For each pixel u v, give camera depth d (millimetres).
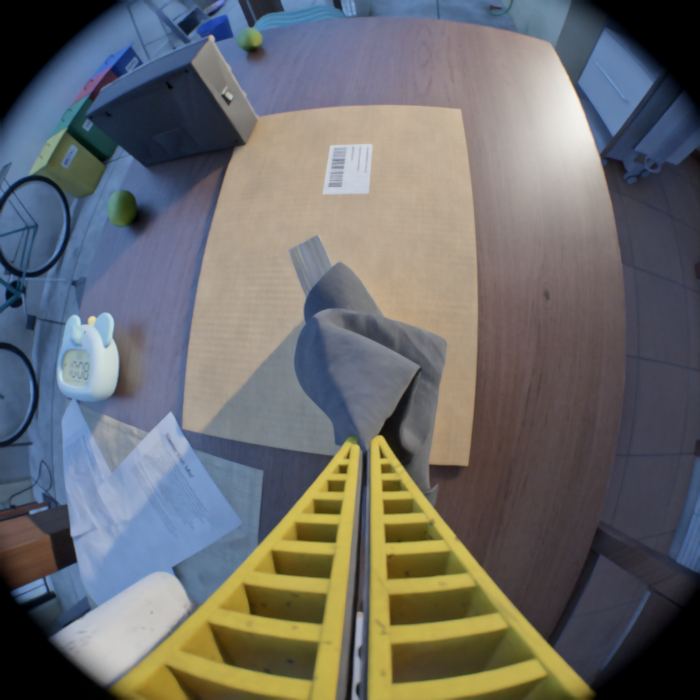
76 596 1099
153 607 84
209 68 205
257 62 358
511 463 248
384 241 283
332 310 156
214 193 324
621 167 971
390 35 332
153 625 75
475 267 269
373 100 313
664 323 878
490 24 1183
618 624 707
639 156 767
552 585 222
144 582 97
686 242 881
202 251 314
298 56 347
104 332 283
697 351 829
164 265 321
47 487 1201
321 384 127
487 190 280
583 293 255
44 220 1236
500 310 266
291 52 351
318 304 169
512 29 1159
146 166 355
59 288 1331
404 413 134
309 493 65
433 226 279
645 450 837
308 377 149
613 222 257
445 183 283
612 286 251
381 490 66
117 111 223
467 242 273
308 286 175
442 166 285
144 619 74
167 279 317
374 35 336
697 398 806
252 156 319
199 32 1196
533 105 286
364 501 104
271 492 273
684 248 882
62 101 952
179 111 247
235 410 283
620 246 943
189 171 336
